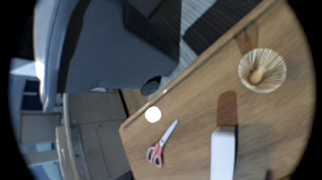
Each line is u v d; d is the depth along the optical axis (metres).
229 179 0.152
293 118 0.139
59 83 0.487
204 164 0.246
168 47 0.924
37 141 0.941
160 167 0.335
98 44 0.489
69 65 0.463
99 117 1.256
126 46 0.601
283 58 0.156
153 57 0.811
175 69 1.156
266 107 0.176
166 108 0.340
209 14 0.927
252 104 0.194
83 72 0.546
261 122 0.179
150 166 0.366
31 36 1.393
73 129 0.949
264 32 0.179
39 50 0.321
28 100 2.219
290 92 0.146
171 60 0.987
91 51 0.492
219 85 0.243
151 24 0.711
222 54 0.241
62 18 0.283
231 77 0.226
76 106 1.110
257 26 0.188
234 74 0.222
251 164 0.178
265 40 0.179
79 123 1.032
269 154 0.159
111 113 1.421
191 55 1.043
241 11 0.736
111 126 1.305
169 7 1.262
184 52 1.095
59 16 0.272
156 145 0.341
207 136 0.250
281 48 0.158
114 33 0.498
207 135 0.251
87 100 1.262
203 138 0.256
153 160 0.358
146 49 0.710
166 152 0.325
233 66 0.224
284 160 0.137
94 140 1.049
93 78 0.619
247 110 0.200
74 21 0.345
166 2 1.302
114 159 1.075
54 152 1.079
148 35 0.687
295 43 0.137
